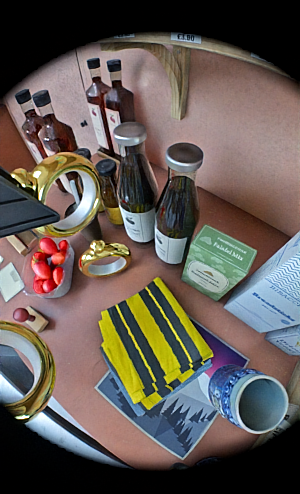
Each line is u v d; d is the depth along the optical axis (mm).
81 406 302
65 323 371
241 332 360
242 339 354
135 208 324
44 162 177
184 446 269
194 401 304
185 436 278
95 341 356
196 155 211
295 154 325
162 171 577
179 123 436
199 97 359
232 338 356
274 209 442
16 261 437
